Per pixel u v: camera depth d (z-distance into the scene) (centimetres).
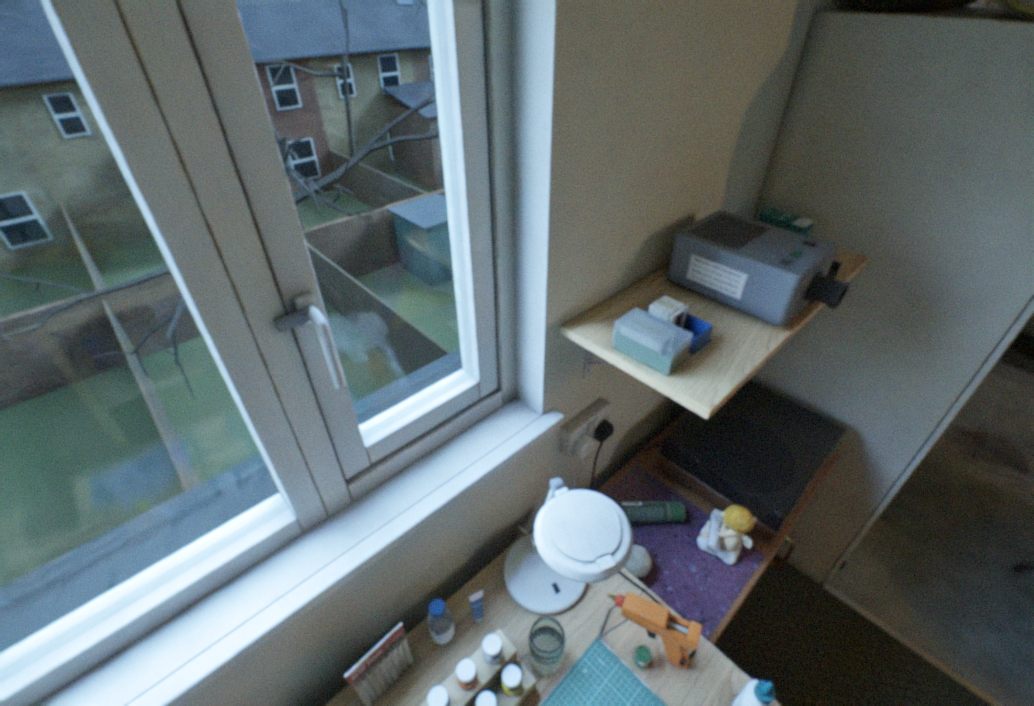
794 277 84.5
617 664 89.9
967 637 160.8
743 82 100.8
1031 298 103.3
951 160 102.2
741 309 94.6
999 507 200.9
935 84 99.2
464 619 96.6
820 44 110.5
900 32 99.9
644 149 86.8
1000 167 97.2
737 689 86.9
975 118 97.0
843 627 163.8
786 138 123.6
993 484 210.2
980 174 99.8
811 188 124.1
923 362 121.6
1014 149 94.7
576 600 98.6
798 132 121.0
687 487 136.3
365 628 92.6
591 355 106.0
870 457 141.8
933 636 161.1
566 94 68.0
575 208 80.6
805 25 108.9
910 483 210.7
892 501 203.4
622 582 102.7
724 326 92.2
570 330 91.2
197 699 70.1
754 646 159.1
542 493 121.3
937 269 111.7
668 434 152.3
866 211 117.3
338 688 95.4
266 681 79.1
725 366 82.6
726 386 78.6
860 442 142.2
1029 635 160.7
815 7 108.4
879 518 196.9
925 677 151.8
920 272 114.4
